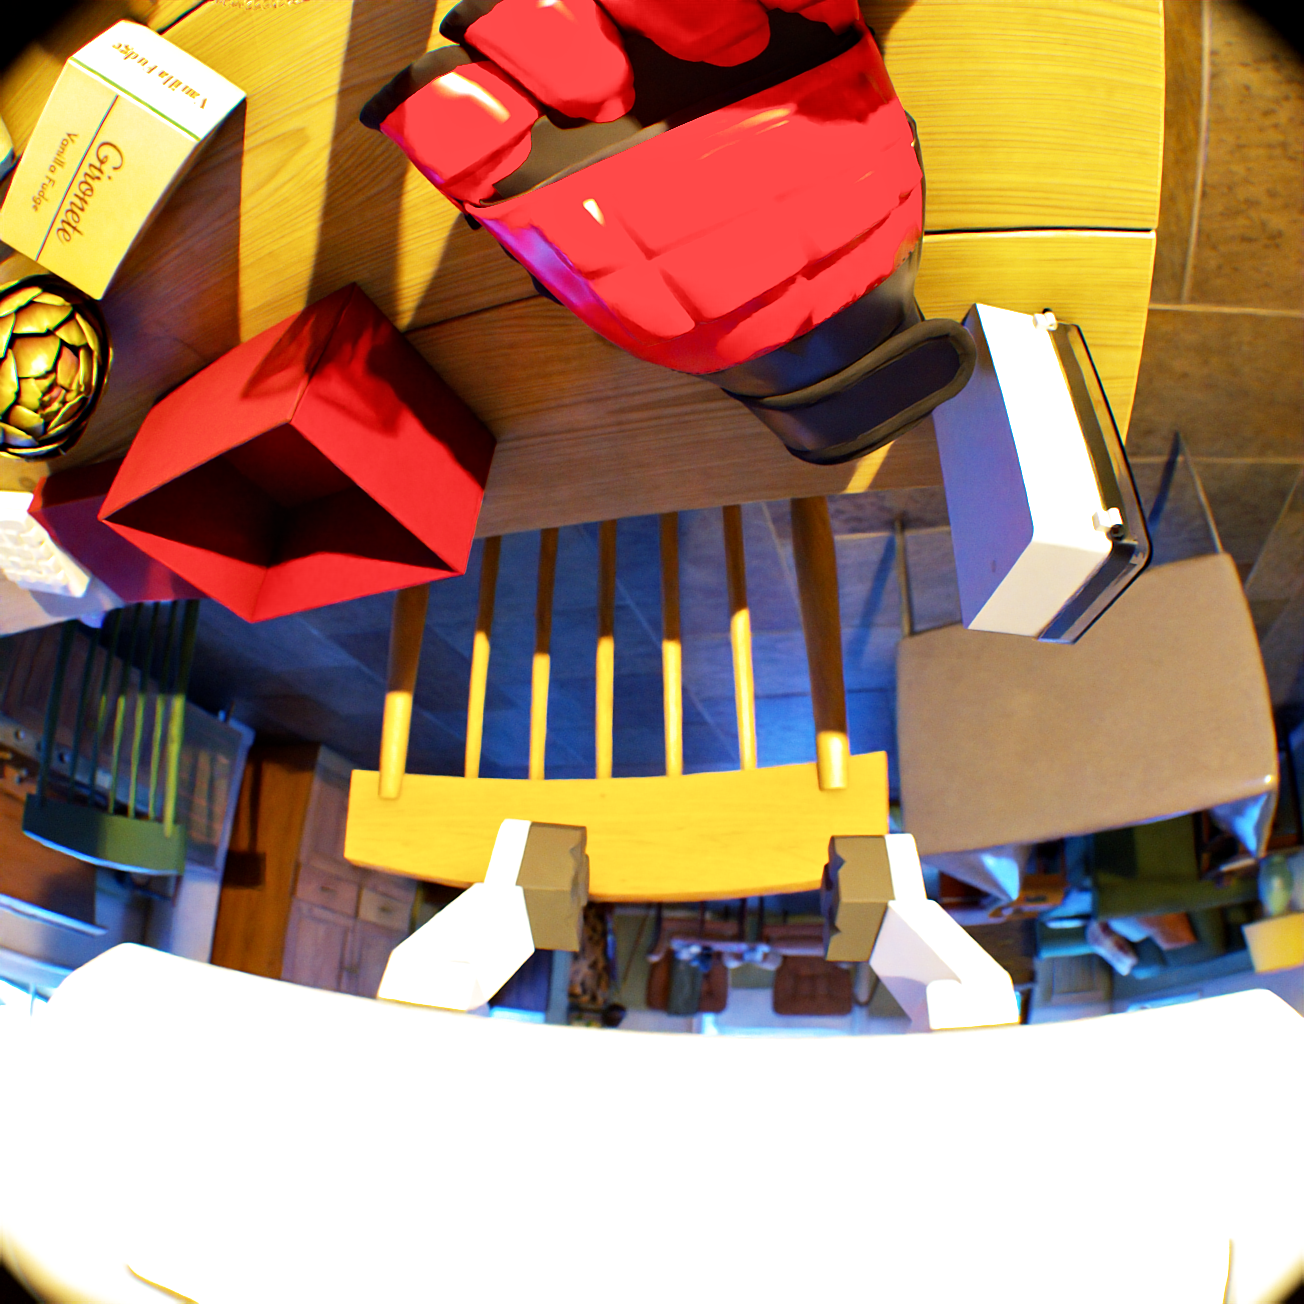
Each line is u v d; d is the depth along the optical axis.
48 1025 0.083
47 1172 0.063
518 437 0.397
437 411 0.353
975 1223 0.071
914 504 1.615
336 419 0.290
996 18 0.171
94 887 2.503
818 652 0.553
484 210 0.190
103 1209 0.063
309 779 3.370
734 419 0.375
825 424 0.283
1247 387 1.122
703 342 0.228
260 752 3.528
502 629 2.284
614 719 2.853
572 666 2.476
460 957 0.118
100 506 0.407
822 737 0.541
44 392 0.251
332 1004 0.097
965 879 1.543
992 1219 0.071
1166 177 0.802
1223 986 3.138
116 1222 0.063
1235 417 1.199
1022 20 0.169
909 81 0.202
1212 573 1.135
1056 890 3.003
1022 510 0.247
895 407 0.281
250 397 0.291
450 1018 0.098
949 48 0.186
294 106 0.215
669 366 0.245
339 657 2.552
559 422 0.385
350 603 2.199
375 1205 0.073
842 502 1.637
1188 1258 0.061
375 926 3.671
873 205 0.190
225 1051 0.088
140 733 1.196
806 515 0.577
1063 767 1.216
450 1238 0.071
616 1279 0.068
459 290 0.307
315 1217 0.071
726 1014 6.731
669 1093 0.088
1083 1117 0.080
